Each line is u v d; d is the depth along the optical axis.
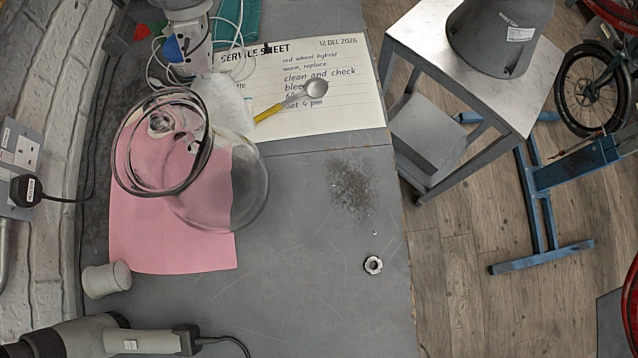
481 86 0.575
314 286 0.408
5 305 0.239
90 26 0.462
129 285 0.388
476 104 0.590
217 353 0.381
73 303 0.389
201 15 0.310
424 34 0.609
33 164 0.309
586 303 1.240
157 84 0.483
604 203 1.386
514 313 1.251
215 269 0.412
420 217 1.382
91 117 0.482
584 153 0.962
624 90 0.868
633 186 1.412
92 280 0.353
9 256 0.268
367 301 0.402
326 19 0.527
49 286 0.341
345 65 0.497
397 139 1.157
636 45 0.737
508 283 1.292
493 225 1.367
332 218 0.432
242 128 0.453
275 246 0.422
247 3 0.538
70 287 0.392
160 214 0.432
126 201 0.437
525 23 0.440
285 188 0.443
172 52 0.427
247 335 0.389
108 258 0.413
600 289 1.254
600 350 1.152
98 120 0.473
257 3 0.529
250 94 0.484
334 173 0.448
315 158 0.455
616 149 0.785
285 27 0.522
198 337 0.368
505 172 1.436
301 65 0.497
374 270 0.405
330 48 0.507
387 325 0.393
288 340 0.388
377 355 0.382
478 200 1.400
